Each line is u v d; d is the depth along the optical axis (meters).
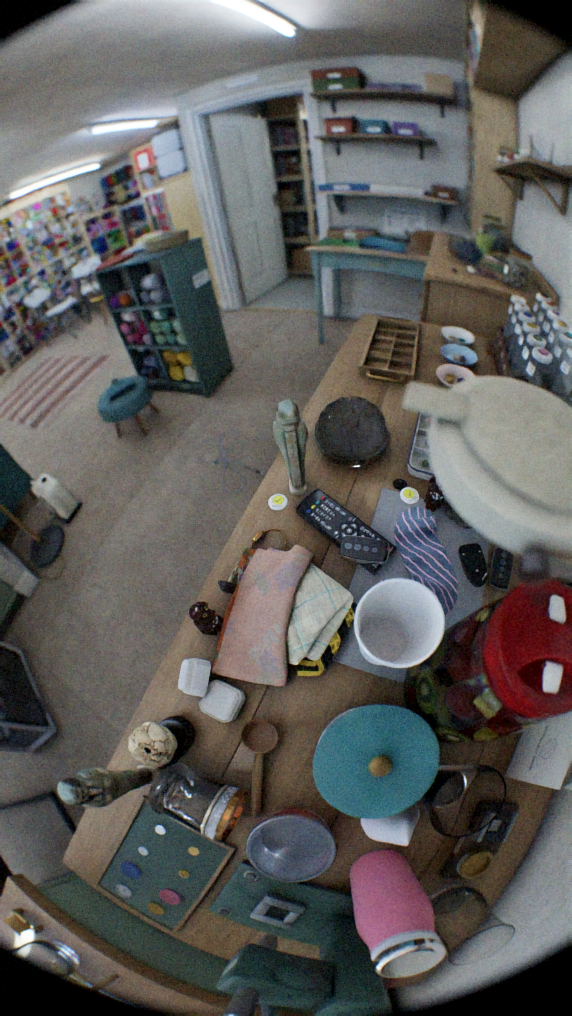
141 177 2.864
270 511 0.532
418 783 0.218
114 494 1.672
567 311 0.575
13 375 3.185
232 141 1.705
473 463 0.147
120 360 2.647
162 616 1.246
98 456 1.882
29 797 0.707
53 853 0.534
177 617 1.239
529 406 0.157
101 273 1.511
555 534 0.120
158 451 1.823
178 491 1.626
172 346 1.797
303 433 0.441
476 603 0.395
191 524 1.499
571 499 0.120
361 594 0.430
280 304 2.877
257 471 1.626
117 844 0.223
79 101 0.650
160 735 0.293
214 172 1.805
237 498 1.556
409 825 0.205
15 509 1.723
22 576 1.282
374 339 0.799
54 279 3.249
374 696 0.350
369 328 0.859
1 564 1.162
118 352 2.769
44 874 0.424
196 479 1.658
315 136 1.212
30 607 1.303
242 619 0.416
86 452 1.926
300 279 3.314
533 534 0.125
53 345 3.438
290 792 0.287
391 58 0.591
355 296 2.362
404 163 1.314
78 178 2.798
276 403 1.939
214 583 0.468
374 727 0.263
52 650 1.167
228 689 0.354
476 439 0.148
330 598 0.380
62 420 2.222
